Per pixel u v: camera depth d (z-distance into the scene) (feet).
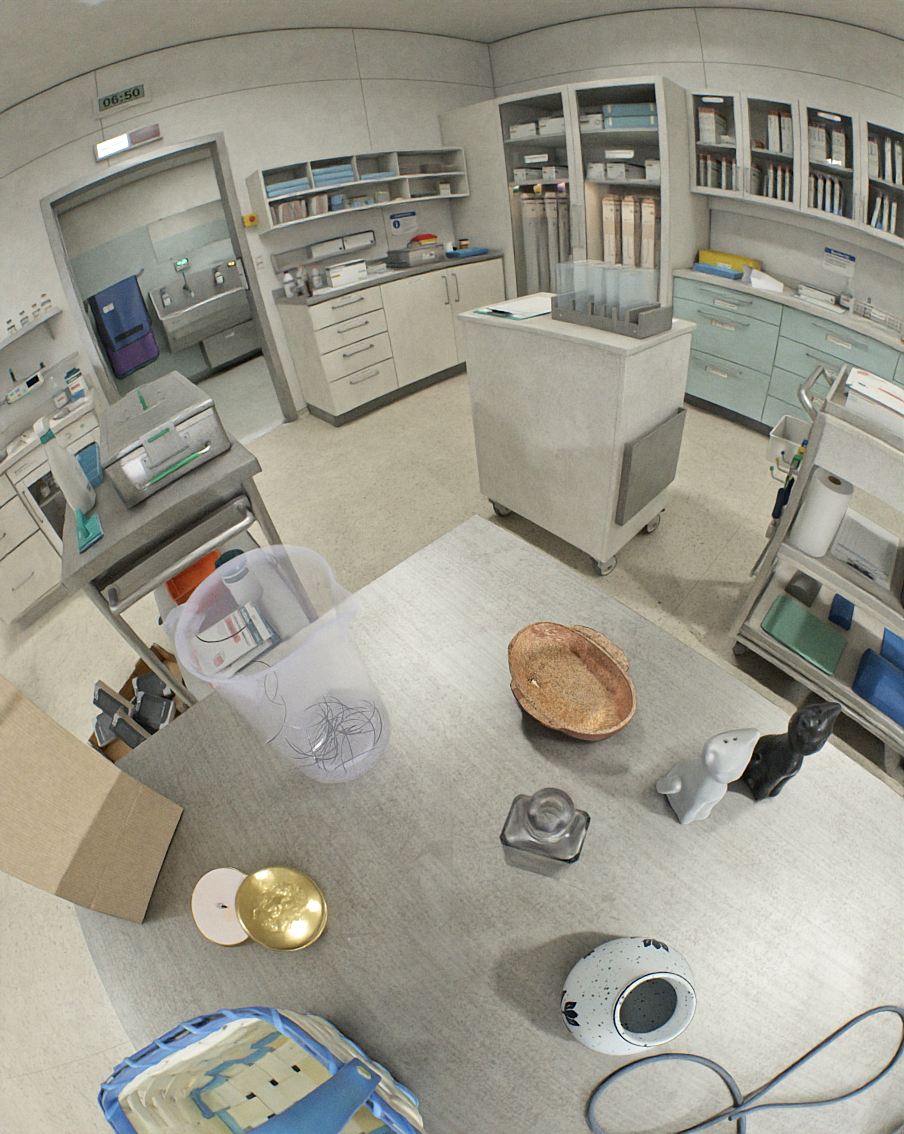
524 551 1.718
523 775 1.122
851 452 2.351
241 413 11.239
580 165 6.444
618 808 1.019
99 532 2.482
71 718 4.693
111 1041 1.772
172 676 3.271
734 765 0.744
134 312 9.703
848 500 2.747
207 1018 0.437
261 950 0.811
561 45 5.527
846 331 5.014
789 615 3.997
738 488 6.535
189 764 1.207
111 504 2.820
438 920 0.872
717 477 6.787
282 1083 0.528
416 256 8.428
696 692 1.213
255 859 0.995
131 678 4.779
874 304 5.234
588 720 1.192
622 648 1.362
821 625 3.835
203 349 14.111
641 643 1.364
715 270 6.519
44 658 5.553
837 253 5.221
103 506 2.829
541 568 1.645
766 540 5.643
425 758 1.187
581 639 1.305
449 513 6.775
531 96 5.791
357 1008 0.712
